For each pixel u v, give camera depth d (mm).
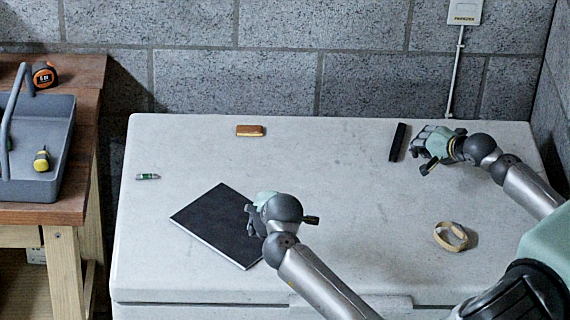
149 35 2926
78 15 2881
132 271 2380
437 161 2643
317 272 2031
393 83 3042
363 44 2961
